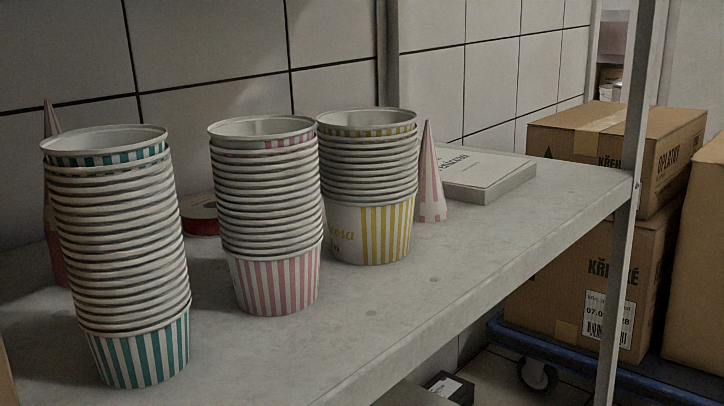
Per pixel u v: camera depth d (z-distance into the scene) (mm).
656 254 1137
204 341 448
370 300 500
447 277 535
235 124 490
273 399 380
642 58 781
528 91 1517
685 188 1317
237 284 481
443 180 741
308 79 927
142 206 359
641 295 1154
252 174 432
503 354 1565
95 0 659
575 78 1733
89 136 395
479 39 1288
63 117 657
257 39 838
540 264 614
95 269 361
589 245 1196
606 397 924
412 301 496
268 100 874
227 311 491
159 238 373
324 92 959
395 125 517
